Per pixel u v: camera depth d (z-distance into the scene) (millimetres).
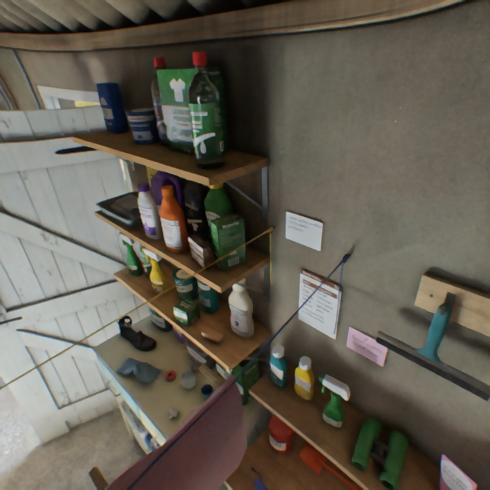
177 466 617
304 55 770
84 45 1419
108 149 1169
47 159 1531
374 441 991
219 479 750
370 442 984
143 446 2091
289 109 856
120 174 1721
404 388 953
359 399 1108
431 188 690
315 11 692
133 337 1805
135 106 1373
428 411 925
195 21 935
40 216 1640
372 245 842
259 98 910
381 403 1042
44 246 1693
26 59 2000
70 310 1909
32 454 2217
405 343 825
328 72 746
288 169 935
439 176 670
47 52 1764
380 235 815
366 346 986
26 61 2014
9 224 1581
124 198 1535
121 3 1062
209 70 897
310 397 1151
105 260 1872
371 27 653
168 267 1753
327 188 869
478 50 566
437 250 732
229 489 1361
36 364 1984
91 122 1560
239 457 786
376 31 649
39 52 1831
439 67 603
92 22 1320
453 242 701
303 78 795
